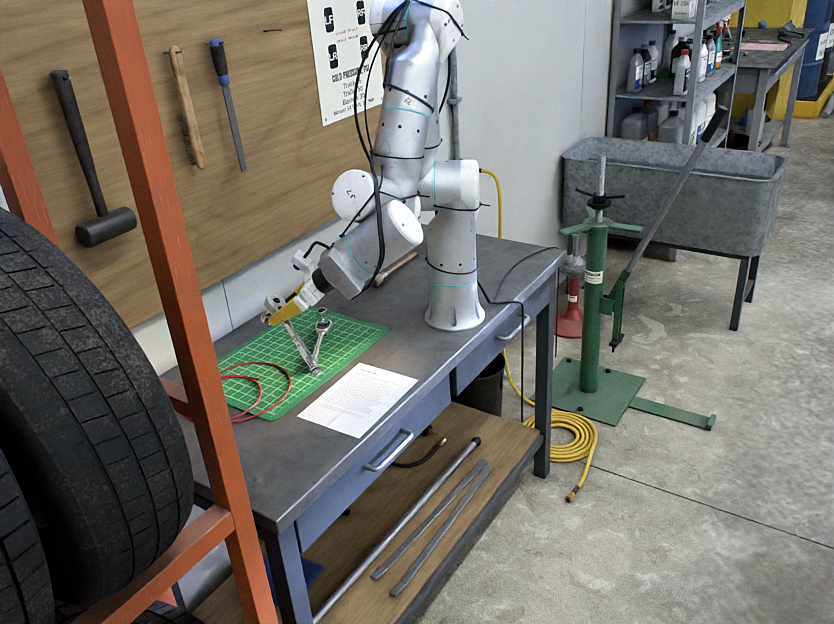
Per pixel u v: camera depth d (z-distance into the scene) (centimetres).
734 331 345.7
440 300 184.8
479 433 256.0
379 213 134.5
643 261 418.8
